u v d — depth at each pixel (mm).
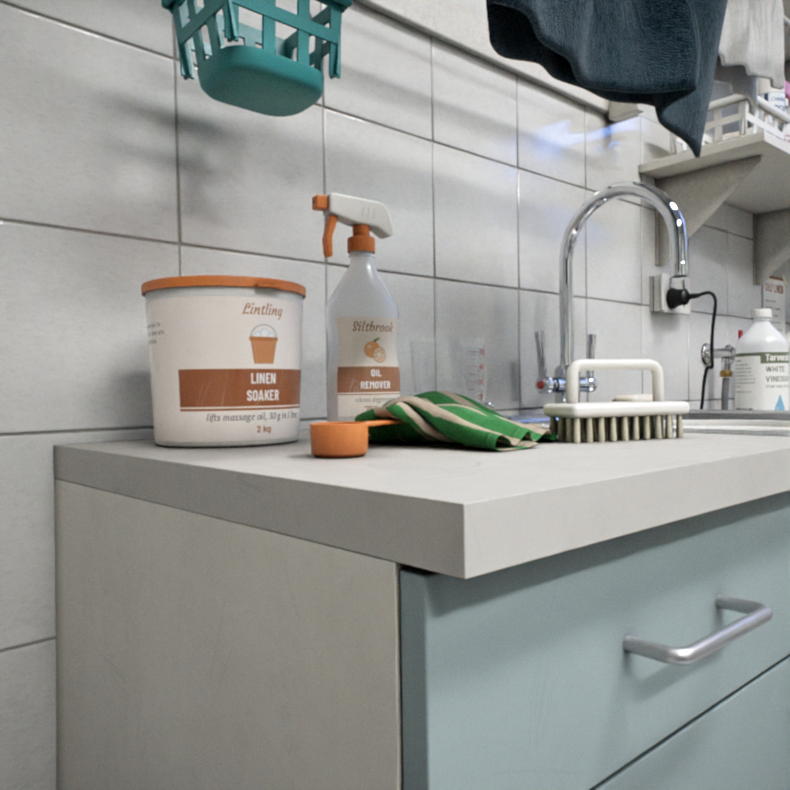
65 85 723
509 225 1194
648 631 465
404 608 340
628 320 1448
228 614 462
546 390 1130
